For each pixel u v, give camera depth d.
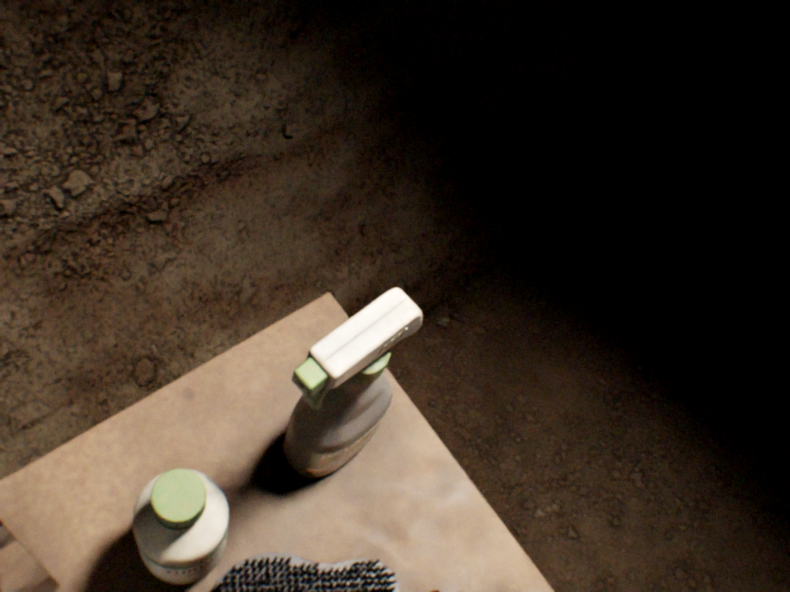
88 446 0.672
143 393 1.347
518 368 1.633
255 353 0.733
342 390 0.586
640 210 1.863
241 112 1.223
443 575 0.679
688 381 1.692
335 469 0.688
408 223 1.525
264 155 1.300
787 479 1.637
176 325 1.342
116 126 1.133
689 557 1.530
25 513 0.641
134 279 1.277
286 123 1.288
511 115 1.630
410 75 1.397
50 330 1.233
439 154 1.519
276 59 1.218
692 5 1.823
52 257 1.180
